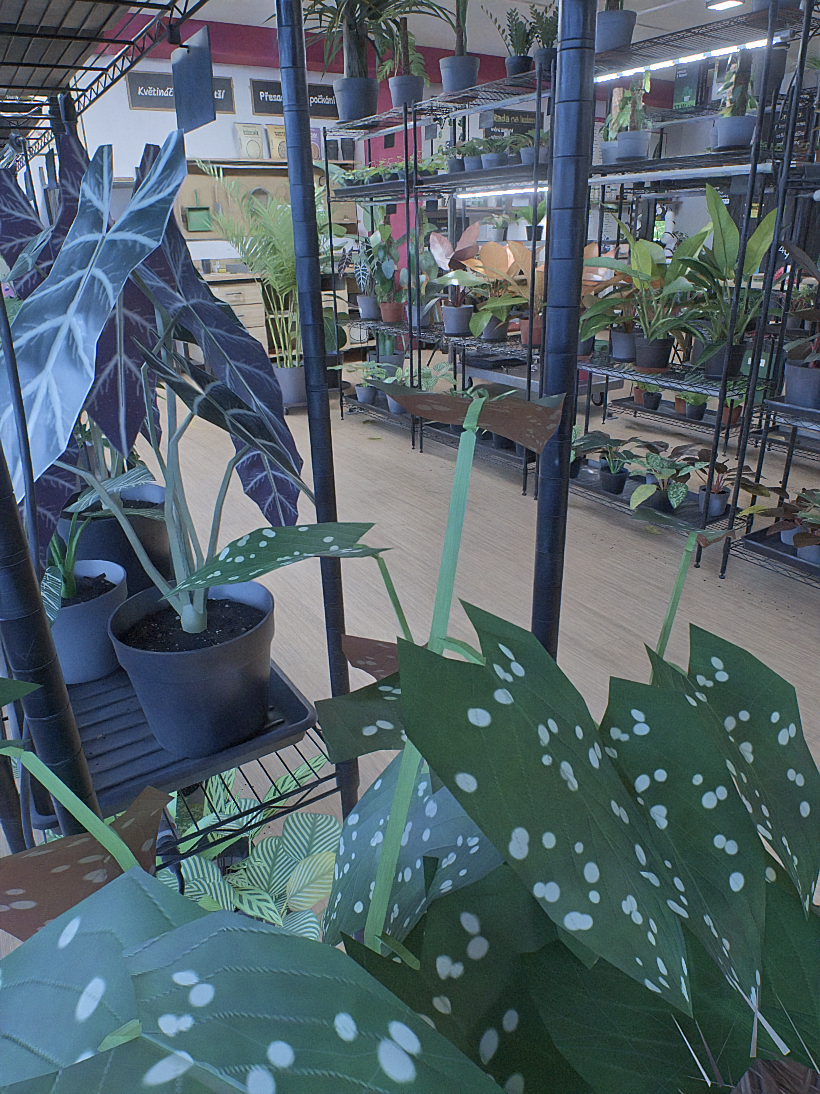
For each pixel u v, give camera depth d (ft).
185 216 20.907
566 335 1.323
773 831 0.965
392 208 14.306
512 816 0.686
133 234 1.854
